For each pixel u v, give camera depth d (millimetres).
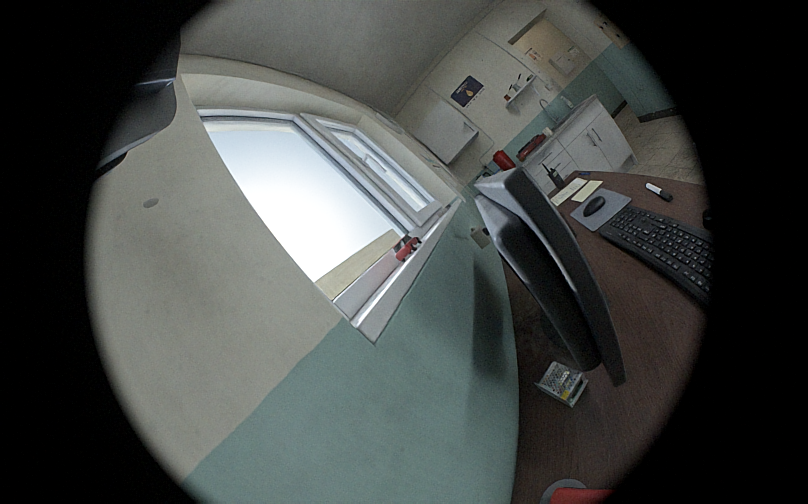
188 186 138
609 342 106
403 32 1105
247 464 60
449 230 608
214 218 151
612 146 996
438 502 101
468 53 1534
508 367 342
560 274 138
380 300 246
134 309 56
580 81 1728
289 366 131
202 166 163
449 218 700
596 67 1365
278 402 107
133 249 69
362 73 1349
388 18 878
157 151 110
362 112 1160
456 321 324
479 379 265
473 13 1126
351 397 146
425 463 132
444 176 1373
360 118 1196
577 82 1773
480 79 1663
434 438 159
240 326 122
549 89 1343
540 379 286
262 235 185
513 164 1696
